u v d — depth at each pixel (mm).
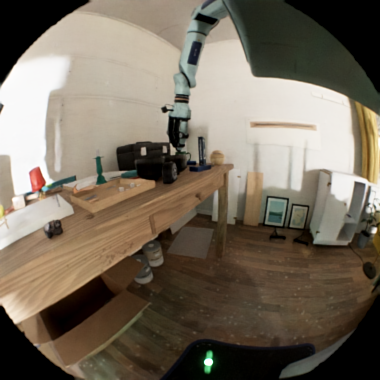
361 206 579
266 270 899
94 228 206
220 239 1092
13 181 317
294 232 1289
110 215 256
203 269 1026
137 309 400
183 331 520
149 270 909
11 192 307
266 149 1365
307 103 910
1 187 227
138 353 340
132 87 964
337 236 859
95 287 690
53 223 171
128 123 1040
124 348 352
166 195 370
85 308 546
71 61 386
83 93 615
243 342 392
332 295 389
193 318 610
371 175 448
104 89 748
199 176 571
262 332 419
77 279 197
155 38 921
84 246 185
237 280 870
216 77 1338
